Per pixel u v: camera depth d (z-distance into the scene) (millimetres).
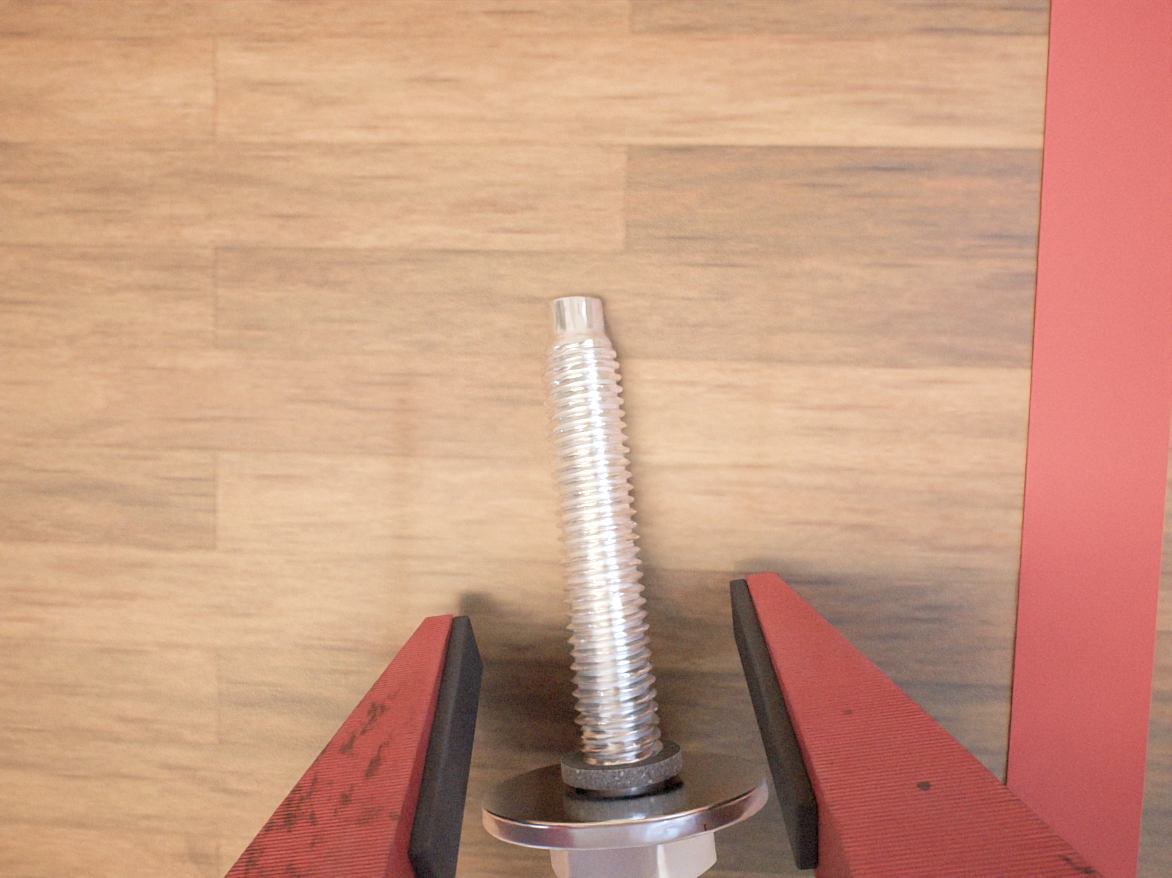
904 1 96
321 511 105
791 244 99
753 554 101
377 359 103
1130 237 96
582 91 99
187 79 102
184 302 104
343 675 106
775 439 100
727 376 100
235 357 104
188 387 105
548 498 103
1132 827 100
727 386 100
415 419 103
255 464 105
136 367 105
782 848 104
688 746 104
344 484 104
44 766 110
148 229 104
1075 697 100
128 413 106
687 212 99
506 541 103
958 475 99
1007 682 100
